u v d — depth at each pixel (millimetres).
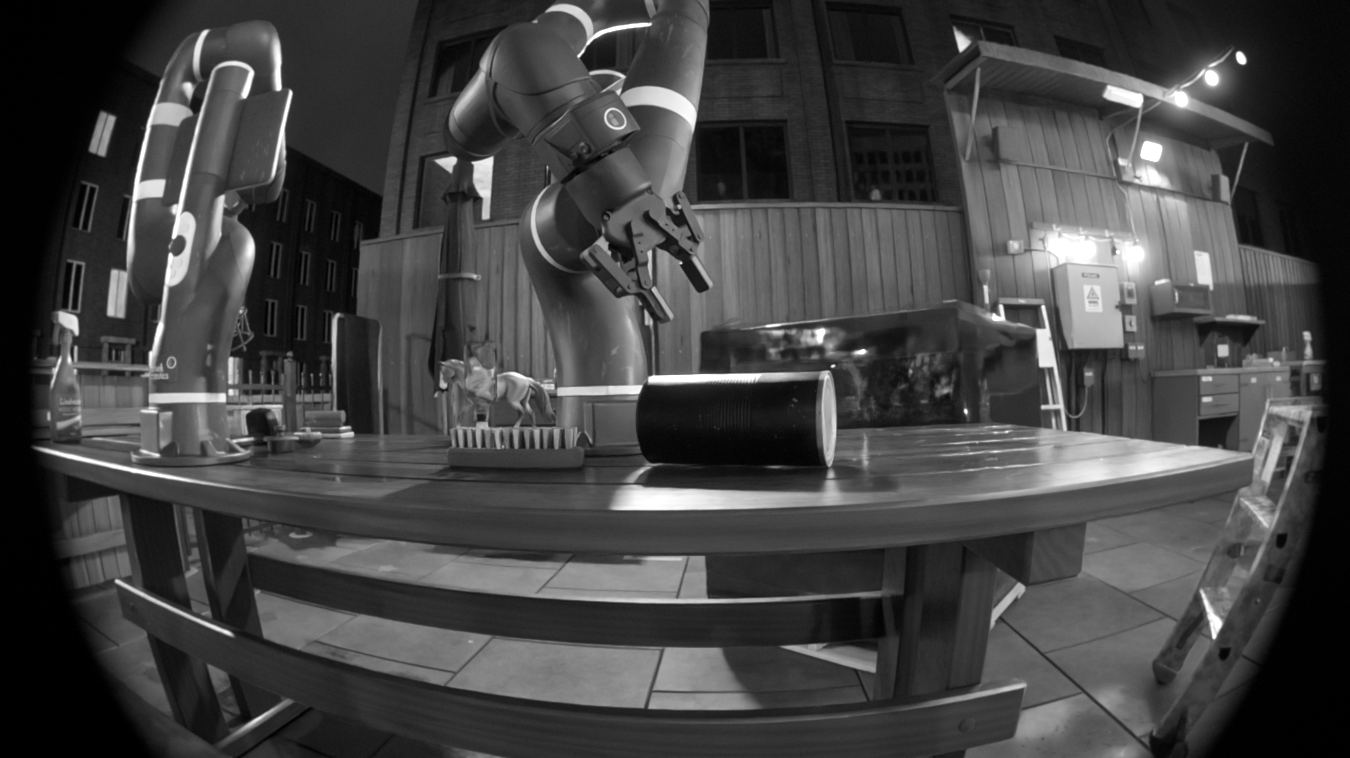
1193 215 3151
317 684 630
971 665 587
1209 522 2176
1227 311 3109
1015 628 1645
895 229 3520
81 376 1420
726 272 3609
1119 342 3049
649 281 575
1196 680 685
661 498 467
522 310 3719
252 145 647
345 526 440
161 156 621
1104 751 827
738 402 605
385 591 1039
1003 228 3326
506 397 1086
